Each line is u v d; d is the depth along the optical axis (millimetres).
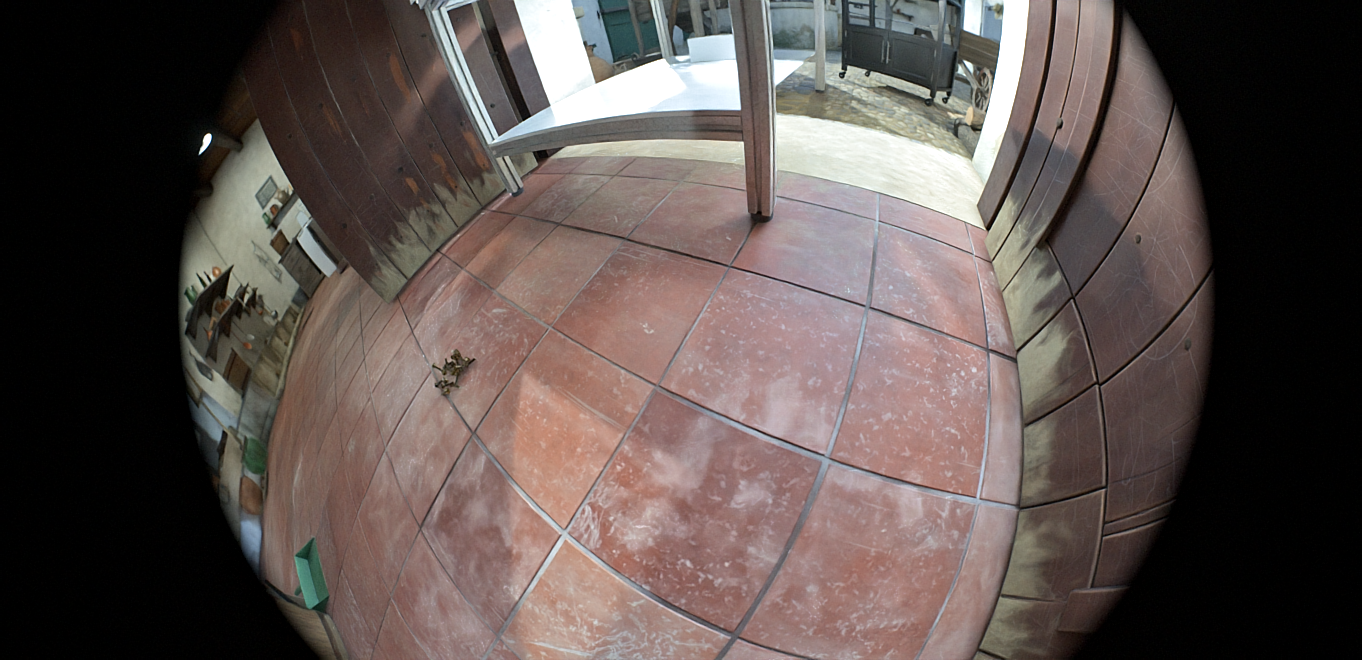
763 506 282
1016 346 290
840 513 257
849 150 761
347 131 336
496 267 657
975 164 662
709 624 196
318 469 278
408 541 233
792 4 2752
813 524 256
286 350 847
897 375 345
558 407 397
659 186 743
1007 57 306
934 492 237
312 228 979
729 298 477
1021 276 299
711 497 298
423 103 539
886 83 1499
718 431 349
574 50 1027
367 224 528
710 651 169
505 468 339
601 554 261
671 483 315
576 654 161
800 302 450
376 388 465
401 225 649
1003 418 254
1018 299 303
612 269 565
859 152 750
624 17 3971
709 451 334
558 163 1042
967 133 731
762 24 282
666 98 538
